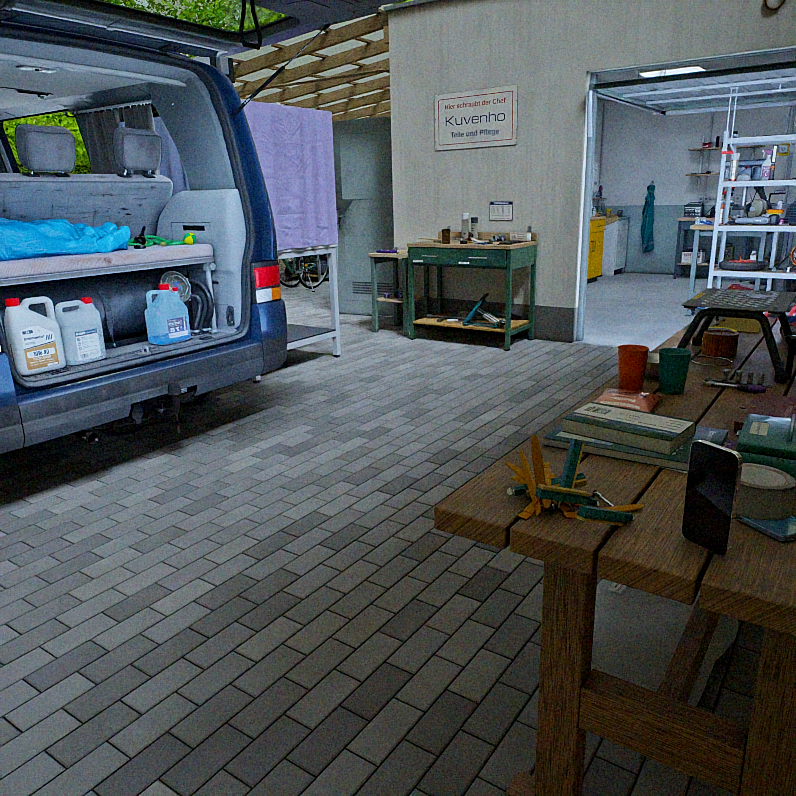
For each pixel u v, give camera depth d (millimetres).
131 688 1790
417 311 6572
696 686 1564
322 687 1778
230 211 3501
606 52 5014
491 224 5894
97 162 4114
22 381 2680
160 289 3363
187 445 3565
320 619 2063
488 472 1170
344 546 2494
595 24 5009
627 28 4894
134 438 3683
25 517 2781
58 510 2839
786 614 784
